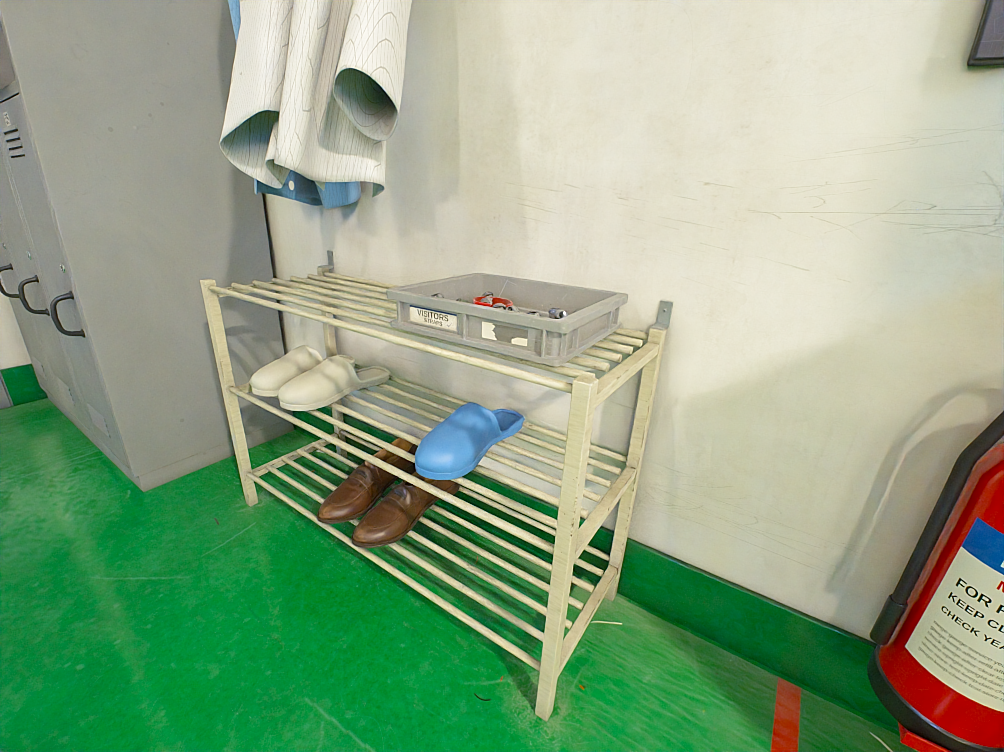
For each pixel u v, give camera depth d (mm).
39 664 703
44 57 804
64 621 779
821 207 556
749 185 593
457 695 702
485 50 747
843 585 667
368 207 1011
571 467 505
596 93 669
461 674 735
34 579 859
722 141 596
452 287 744
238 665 728
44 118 825
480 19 736
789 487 673
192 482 1184
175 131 1006
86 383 1119
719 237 631
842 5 491
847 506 635
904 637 531
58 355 1228
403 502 914
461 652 772
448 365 1010
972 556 456
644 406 730
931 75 467
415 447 1104
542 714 669
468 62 771
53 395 1460
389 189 960
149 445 1119
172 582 876
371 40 494
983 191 470
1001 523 431
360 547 862
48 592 833
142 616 801
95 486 1144
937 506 489
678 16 582
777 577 722
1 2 741
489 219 839
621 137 667
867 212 532
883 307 549
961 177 477
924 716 505
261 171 657
